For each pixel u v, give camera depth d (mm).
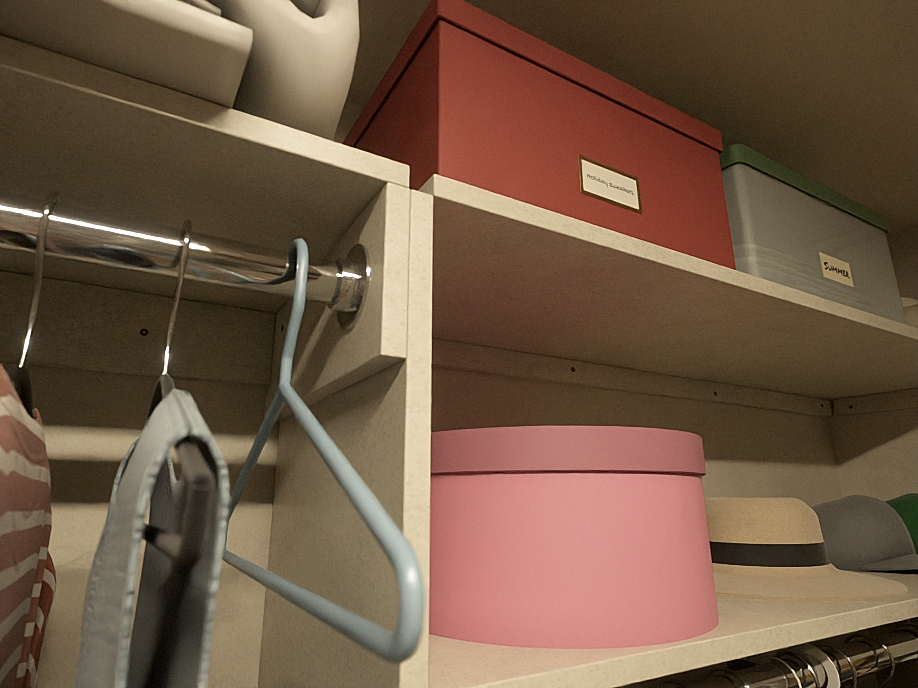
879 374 1028
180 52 306
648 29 707
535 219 462
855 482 1249
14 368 287
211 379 628
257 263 378
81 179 393
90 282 581
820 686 579
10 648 307
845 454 1274
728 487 1069
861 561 858
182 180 394
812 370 994
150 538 237
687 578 468
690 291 610
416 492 351
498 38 515
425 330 382
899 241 1238
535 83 533
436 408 785
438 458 497
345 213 441
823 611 558
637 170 583
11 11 280
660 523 466
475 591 452
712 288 601
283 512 596
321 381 471
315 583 472
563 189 517
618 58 754
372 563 374
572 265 541
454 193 425
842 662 605
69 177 390
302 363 535
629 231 552
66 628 526
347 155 384
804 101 837
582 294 618
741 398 1123
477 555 458
